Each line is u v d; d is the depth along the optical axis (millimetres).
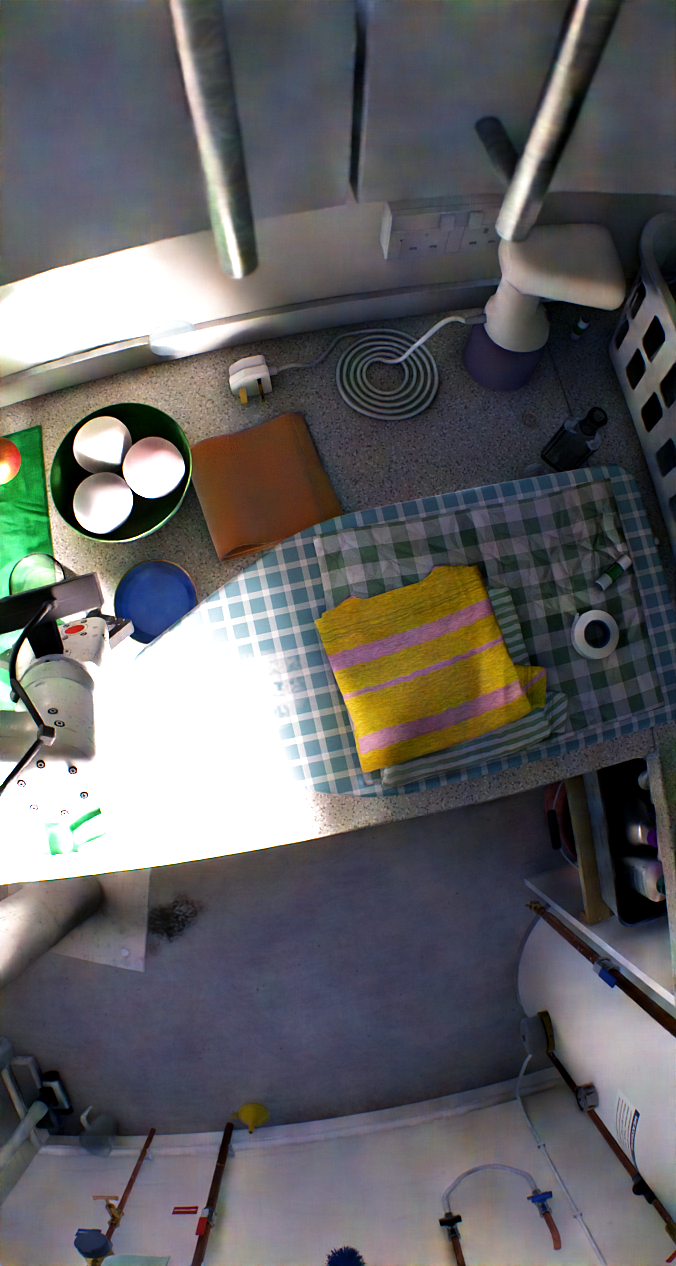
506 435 870
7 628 596
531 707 719
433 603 746
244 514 829
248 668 746
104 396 874
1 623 594
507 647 739
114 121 172
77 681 587
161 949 1653
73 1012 1627
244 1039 1625
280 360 880
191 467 796
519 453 868
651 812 1059
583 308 895
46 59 137
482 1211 1069
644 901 1172
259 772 735
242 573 759
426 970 1651
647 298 691
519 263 624
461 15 147
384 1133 1490
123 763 822
